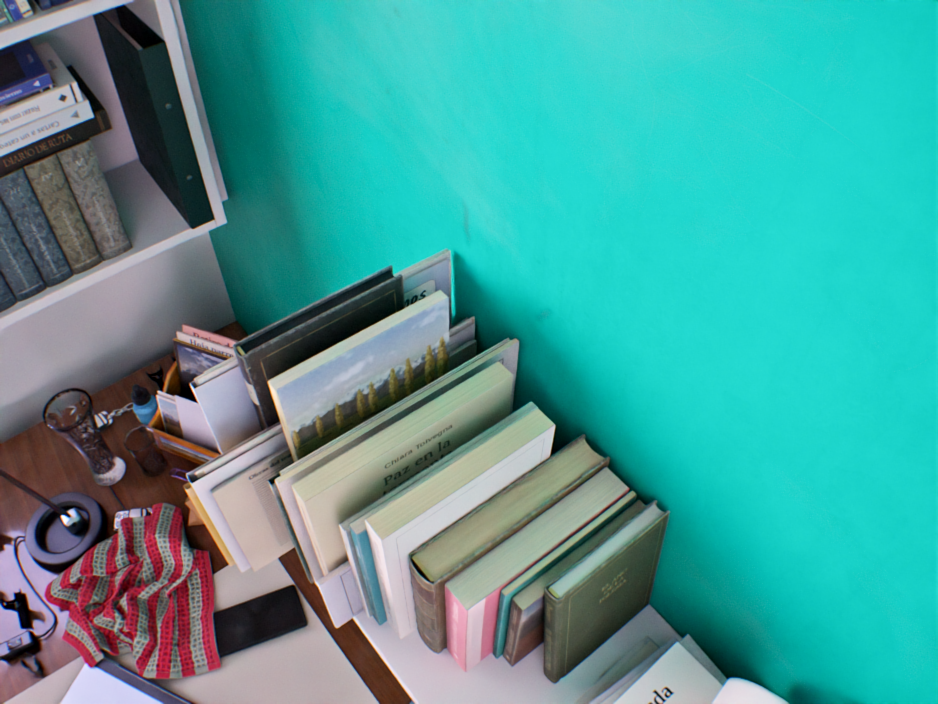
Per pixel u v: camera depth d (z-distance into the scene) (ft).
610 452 1.971
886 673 1.435
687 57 1.146
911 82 0.861
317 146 2.611
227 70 3.028
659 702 1.842
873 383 1.151
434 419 1.831
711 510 1.710
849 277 1.097
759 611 1.736
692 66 1.147
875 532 1.295
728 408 1.491
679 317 1.484
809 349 1.236
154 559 3.794
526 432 1.812
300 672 3.519
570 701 2.004
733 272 1.301
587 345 1.814
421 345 1.989
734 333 1.374
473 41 1.583
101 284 4.621
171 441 4.231
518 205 1.763
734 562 1.730
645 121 1.296
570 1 1.290
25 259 3.287
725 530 1.700
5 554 3.878
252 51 2.686
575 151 1.496
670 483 1.802
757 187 1.164
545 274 1.814
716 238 1.296
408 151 2.077
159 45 3.014
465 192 1.934
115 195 3.978
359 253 2.779
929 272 0.974
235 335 5.025
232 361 1.844
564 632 1.830
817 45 0.947
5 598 3.702
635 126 1.322
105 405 4.606
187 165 3.501
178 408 4.189
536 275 1.850
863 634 1.447
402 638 2.123
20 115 2.851
